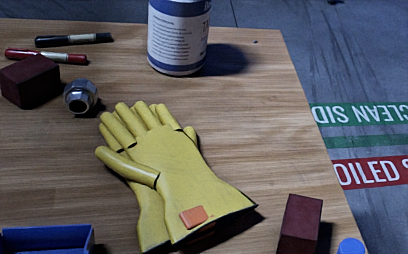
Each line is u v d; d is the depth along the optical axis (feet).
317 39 9.477
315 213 2.256
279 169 2.645
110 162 2.214
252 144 2.740
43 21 3.085
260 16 9.593
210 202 2.174
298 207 2.257
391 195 6.677
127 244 2.031
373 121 7.890
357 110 8.008
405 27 10.938
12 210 1.986
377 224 6.194
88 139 2.424
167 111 2.575
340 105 7.991
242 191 2.451
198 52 3.011
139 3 8.783
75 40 2.969
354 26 10.318
